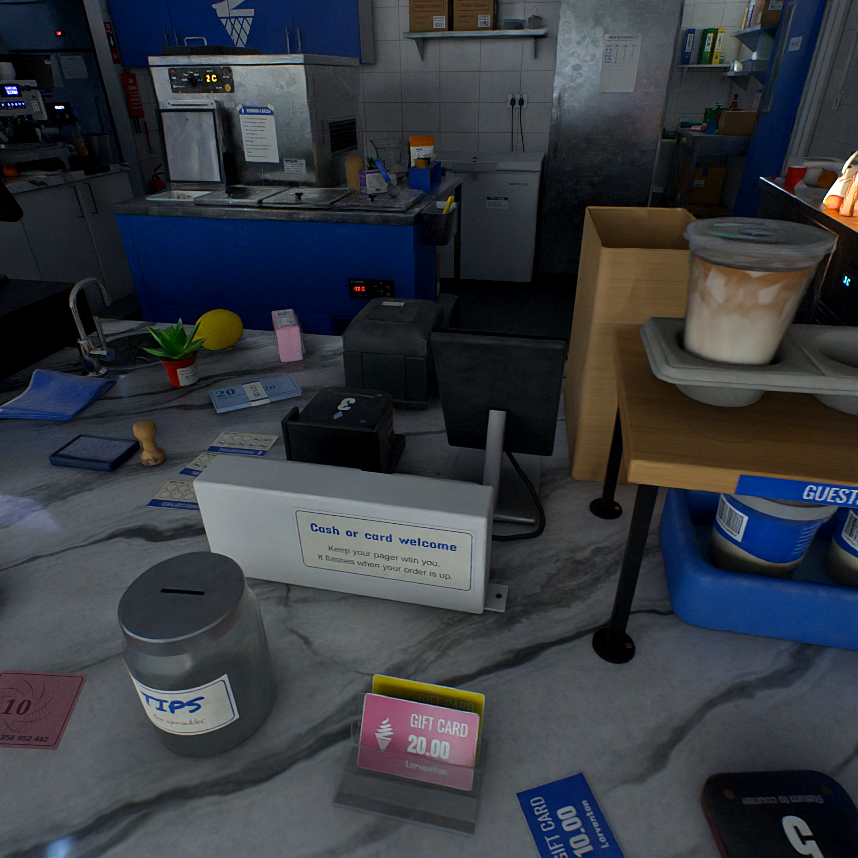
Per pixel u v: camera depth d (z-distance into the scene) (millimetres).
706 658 519
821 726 464
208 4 4160
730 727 464
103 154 3574
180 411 913
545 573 609
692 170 5318
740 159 5784
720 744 452
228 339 1092
